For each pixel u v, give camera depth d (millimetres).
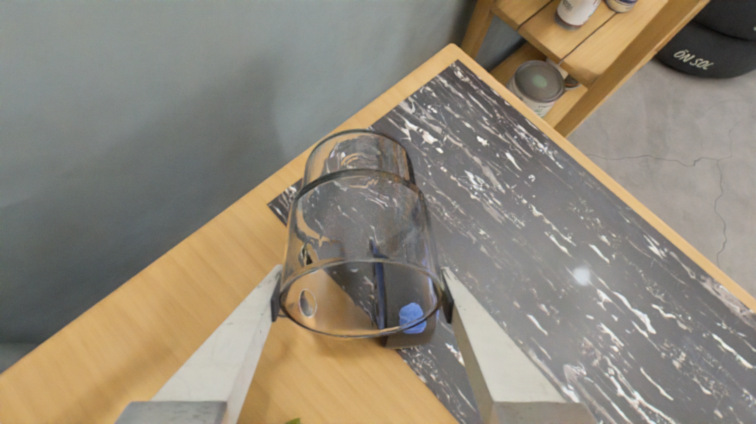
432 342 307
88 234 584
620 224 355
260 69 586
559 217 353
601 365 311
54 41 366
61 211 517
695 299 336
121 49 415
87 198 532
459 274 328
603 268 339
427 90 390
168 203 666
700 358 319
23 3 329
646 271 341
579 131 1452
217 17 469
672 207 1370
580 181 367
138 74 450
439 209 347
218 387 127
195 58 489
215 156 662
